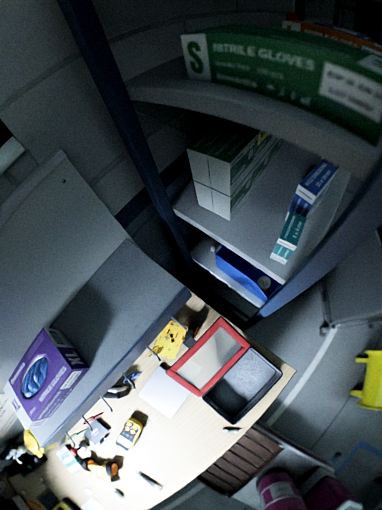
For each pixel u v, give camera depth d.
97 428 0.564
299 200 0.390
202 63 0.181
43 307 0.390
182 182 0.614
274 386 0.568
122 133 0.314
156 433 0.554
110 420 0.590
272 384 0.525
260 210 0.505
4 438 0.429
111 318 0.421
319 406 1.083
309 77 0.121
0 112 0.167
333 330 1.301
